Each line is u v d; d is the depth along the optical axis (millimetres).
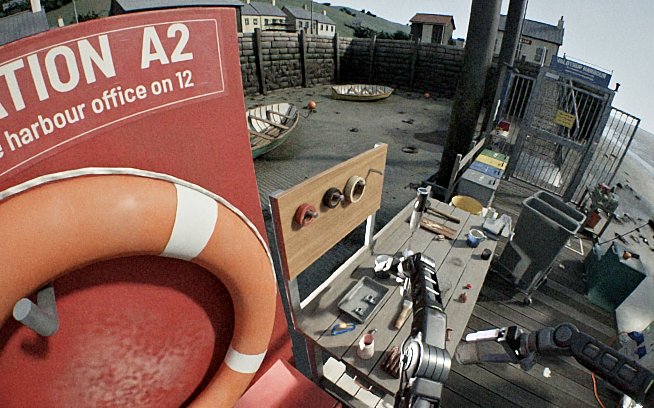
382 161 983
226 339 609
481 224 1646
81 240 196
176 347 477
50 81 154
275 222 673
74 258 197
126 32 196
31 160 171
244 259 422
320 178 713
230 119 385
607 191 3144
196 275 461
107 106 224
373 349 958
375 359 927
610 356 371
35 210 152
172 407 518
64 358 268
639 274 1726
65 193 177
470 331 1975
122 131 255
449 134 3604
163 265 391
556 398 1492
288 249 731
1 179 146
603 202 2808
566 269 2580
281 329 821
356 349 956
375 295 1157
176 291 434
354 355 937
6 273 133
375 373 885
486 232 1539
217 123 369
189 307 474
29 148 164
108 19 170
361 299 1137
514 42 4525
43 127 169
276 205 627
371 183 986
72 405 288
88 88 195
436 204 1804
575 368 1658
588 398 1448
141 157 293
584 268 2605
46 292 186
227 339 612
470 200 2075
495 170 2783
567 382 1576
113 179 225
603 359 378
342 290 1176
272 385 839
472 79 2926
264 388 827
